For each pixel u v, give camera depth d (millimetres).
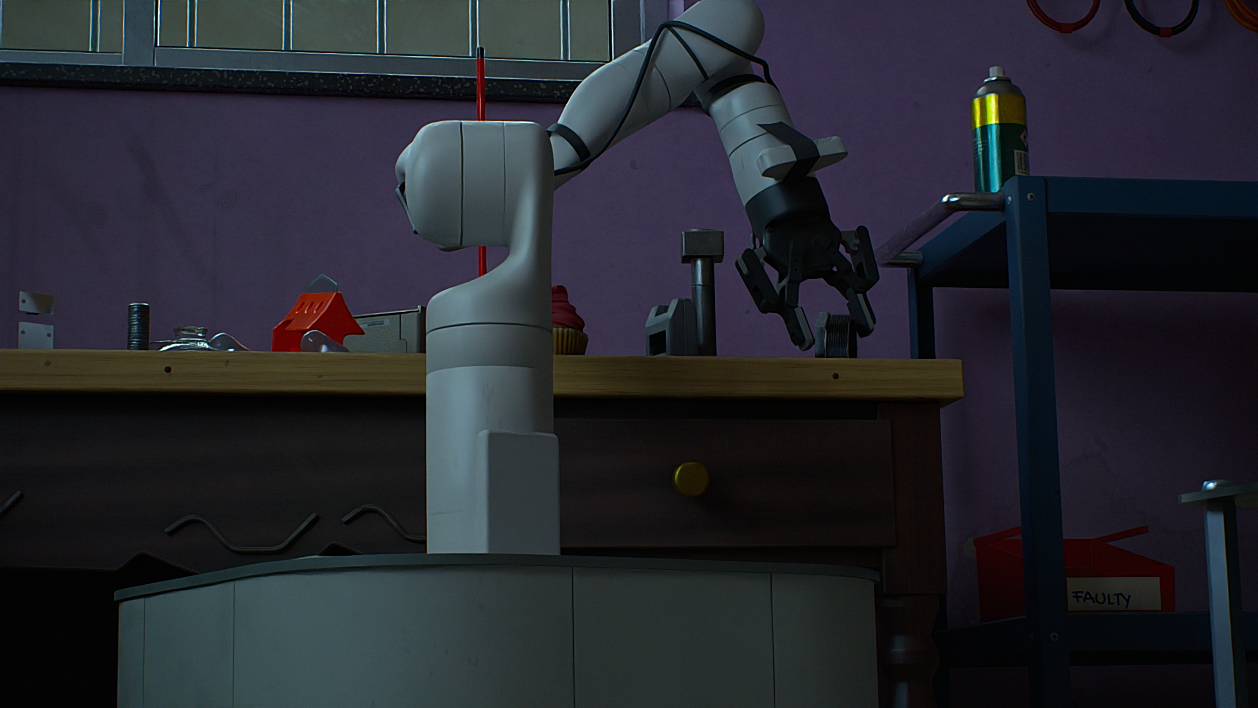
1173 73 3025
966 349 2905
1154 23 3033
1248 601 2916
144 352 1869
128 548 1864
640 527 1932
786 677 1434
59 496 1862
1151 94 3014
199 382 1872
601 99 2083
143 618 1522
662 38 2122
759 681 1421
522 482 1561
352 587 1325
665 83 2108
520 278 1581
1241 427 2955
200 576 1438
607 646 1362
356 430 1915
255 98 2795
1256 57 3052
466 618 1319
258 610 1366
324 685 1322
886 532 1971
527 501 1561
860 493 1972
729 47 2113
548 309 1606
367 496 1907
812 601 1455
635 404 1962
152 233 2743
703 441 1955
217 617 1416
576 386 1929
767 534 1951
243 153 2780
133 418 1883
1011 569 2552
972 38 2981
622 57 2116
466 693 1312
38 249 2715
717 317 2853
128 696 1534
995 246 2683
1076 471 2904
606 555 1935
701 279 2090
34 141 2737
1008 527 2874
